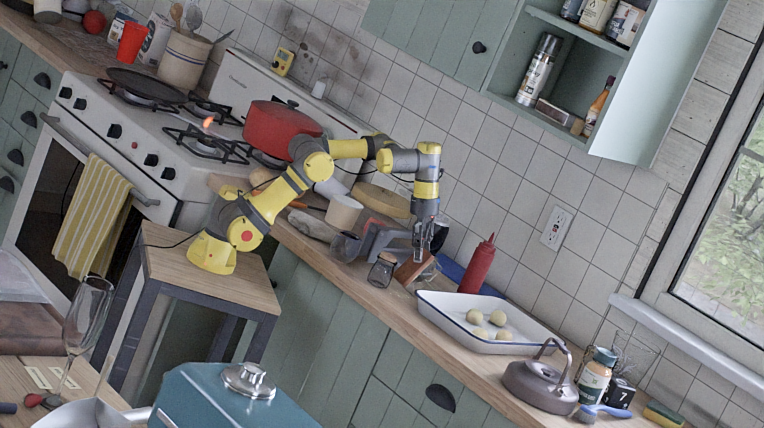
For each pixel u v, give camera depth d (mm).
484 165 3810
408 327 3131
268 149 3974
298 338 3443
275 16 4508
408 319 3155
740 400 3189
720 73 3325
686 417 3284
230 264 3333
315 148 3198
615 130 3245
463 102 3889
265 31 4536
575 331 3537
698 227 3394
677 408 3304
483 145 3820
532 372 2948
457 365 3017
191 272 3229
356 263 3427
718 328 3295
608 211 3503
